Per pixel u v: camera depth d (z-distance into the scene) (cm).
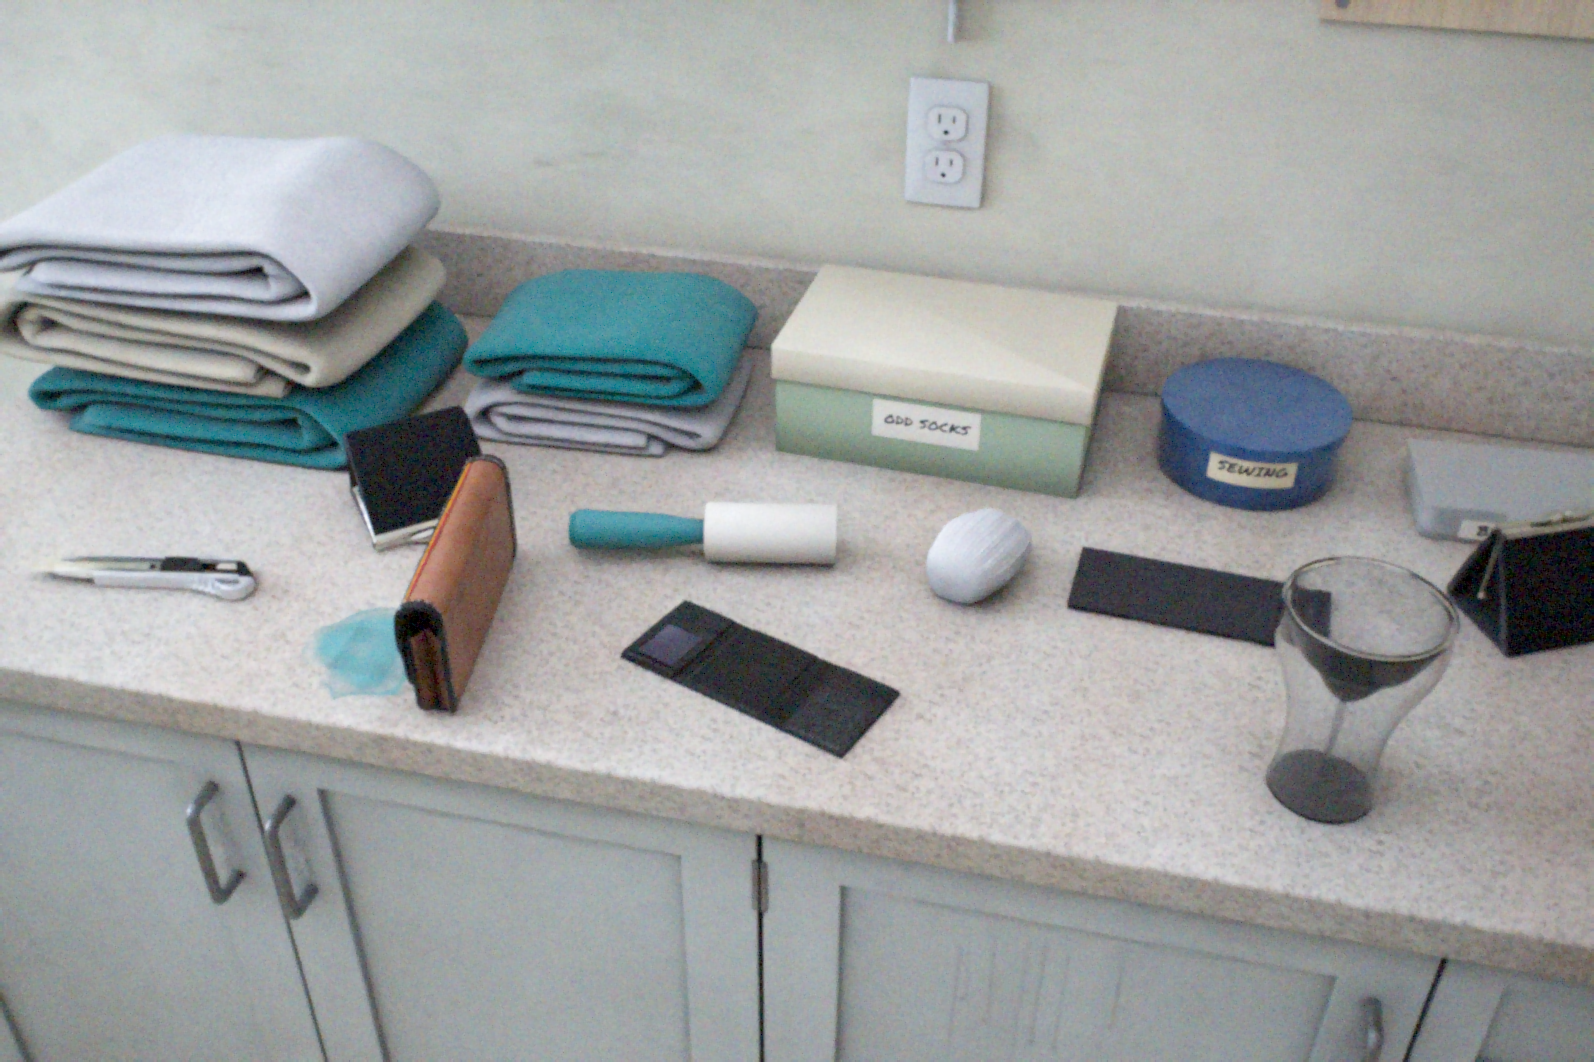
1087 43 126.3
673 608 112.5
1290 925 92.5
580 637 110.4
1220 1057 105.3
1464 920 89.4
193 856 120.2
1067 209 134.7
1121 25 124.8
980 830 95.0
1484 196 125.7
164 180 130.2
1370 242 130.1
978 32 127.8
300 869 116.7
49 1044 142.4
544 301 133.3
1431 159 125.1
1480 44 119.3
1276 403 126.4
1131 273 136.7
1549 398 130.7
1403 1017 98.0
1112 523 122.6
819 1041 113.7
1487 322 131.6
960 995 108.0
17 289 124.5
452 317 142.1
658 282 135.6
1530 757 100.6
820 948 107.6
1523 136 122.4
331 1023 127.8
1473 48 119.6
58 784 119.0
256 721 104.4
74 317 126.3
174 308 121.9
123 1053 140.1
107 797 118.5
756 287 142.6
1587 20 115.9
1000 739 101.8
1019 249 137.9
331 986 124.7
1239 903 92.5
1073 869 94.2
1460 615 113.0
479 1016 123.4
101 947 130.8
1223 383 129.1
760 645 109.1
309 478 127.4
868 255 141.7
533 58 138.5
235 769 111.7
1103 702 104.9
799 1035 113.8
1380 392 134.0
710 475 128.1
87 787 118.4
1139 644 110.0
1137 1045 106.6
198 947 127.3
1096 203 133.8
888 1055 113.8
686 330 128.0
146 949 129.4
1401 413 134.6
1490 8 117.0
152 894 124.5
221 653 108.7
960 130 132.2
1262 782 98.6
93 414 131.5
